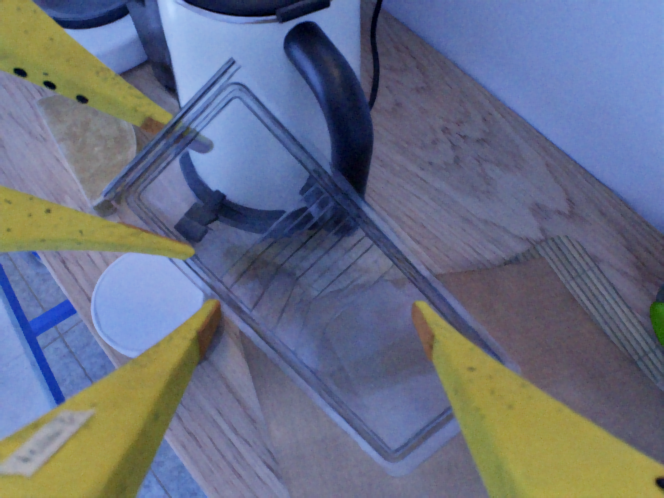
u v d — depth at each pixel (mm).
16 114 458
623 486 79
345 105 226
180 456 342
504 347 318
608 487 79
